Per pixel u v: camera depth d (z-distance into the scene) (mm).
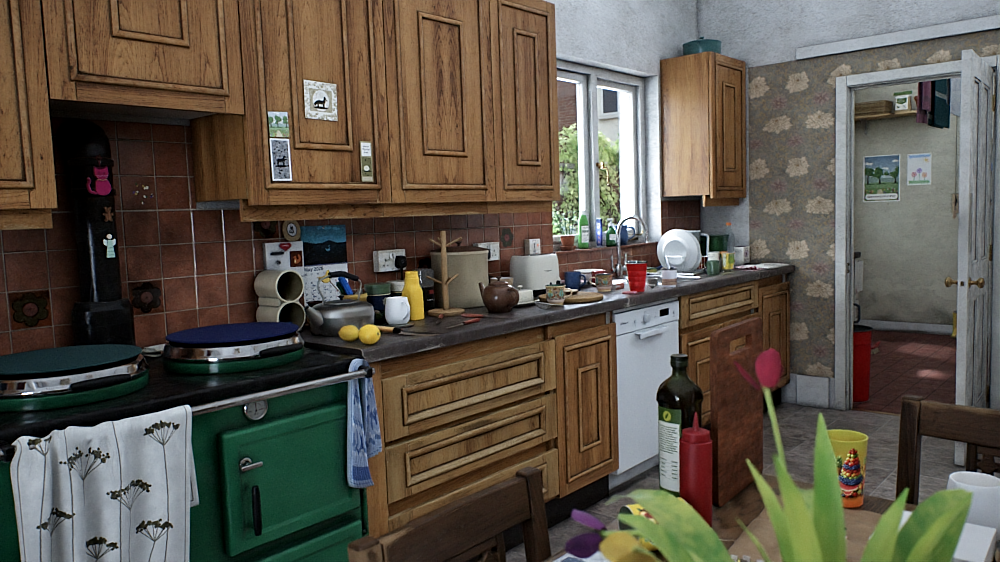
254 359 2101
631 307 3522
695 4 5201
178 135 2519
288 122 2441
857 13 4564
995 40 4125
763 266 4703
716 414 1396
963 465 3726
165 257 2499
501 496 1238
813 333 4901
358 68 2644
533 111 3373
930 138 7308
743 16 5018
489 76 3148
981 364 4187
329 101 2552
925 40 4342
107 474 1653
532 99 3365
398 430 2450
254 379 2007
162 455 1742
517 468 2910
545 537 1305
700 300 4007
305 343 2487
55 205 1938
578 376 3187
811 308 4895
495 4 3162
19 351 2189
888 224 7617
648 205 4980
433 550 1120
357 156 2652
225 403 1871
